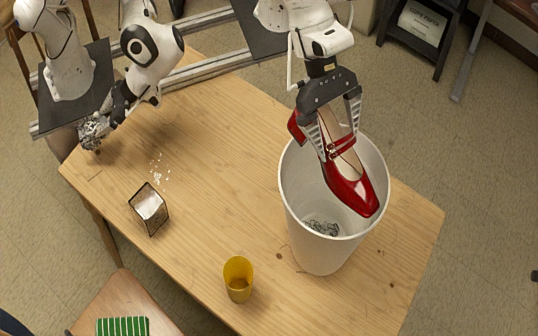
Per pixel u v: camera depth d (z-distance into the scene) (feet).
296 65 8.614
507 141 8.009
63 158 5.656
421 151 7.788
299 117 2.886
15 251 6.536
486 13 8.114
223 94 4.977
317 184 4.071
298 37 2.687
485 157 7.797
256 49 5.109
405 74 8.658
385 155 7.712
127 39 3.631
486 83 8.711
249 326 3.788
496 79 8.795
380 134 7.921
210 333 6.166
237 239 4.171
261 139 4.710
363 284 4.003
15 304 6.116
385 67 8.715
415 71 8.717
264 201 4.369
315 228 4.247
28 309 6.103
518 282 6.623
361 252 4.152
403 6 9.112
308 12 2.627
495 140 8.002
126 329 4.605
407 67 8.755
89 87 4.770
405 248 4.182
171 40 3.784
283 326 3.799
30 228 6.752
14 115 7.850
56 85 4.544
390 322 3.835
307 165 3.884
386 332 3.791
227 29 9.027
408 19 8.654
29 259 6.494
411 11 8.786
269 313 3.850
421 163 7.666
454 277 6.668
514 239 7.003
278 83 8.376
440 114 8.220
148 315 4.744
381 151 7.748
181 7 8.779
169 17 9.171
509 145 7.965
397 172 7.557
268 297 3.919
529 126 8.234
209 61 5.023
